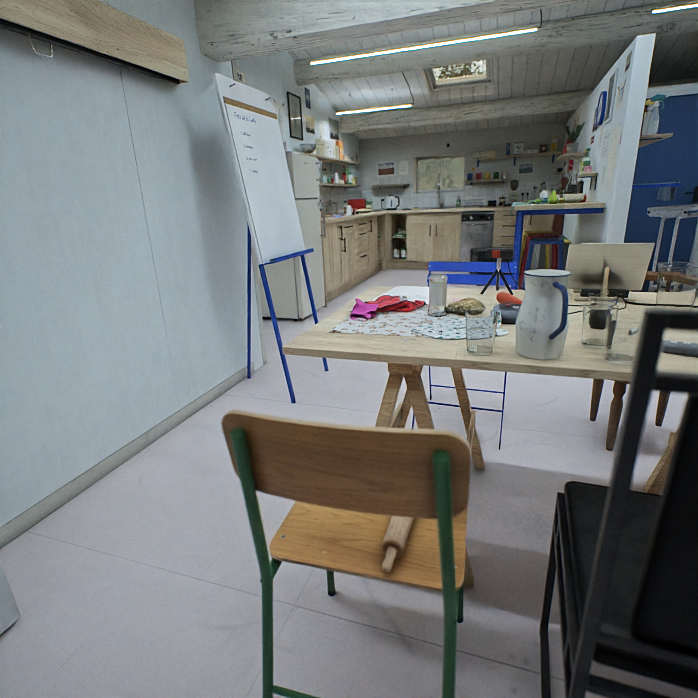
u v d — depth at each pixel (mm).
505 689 1048
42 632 1240
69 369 1762
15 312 1551
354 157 7135
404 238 7512
